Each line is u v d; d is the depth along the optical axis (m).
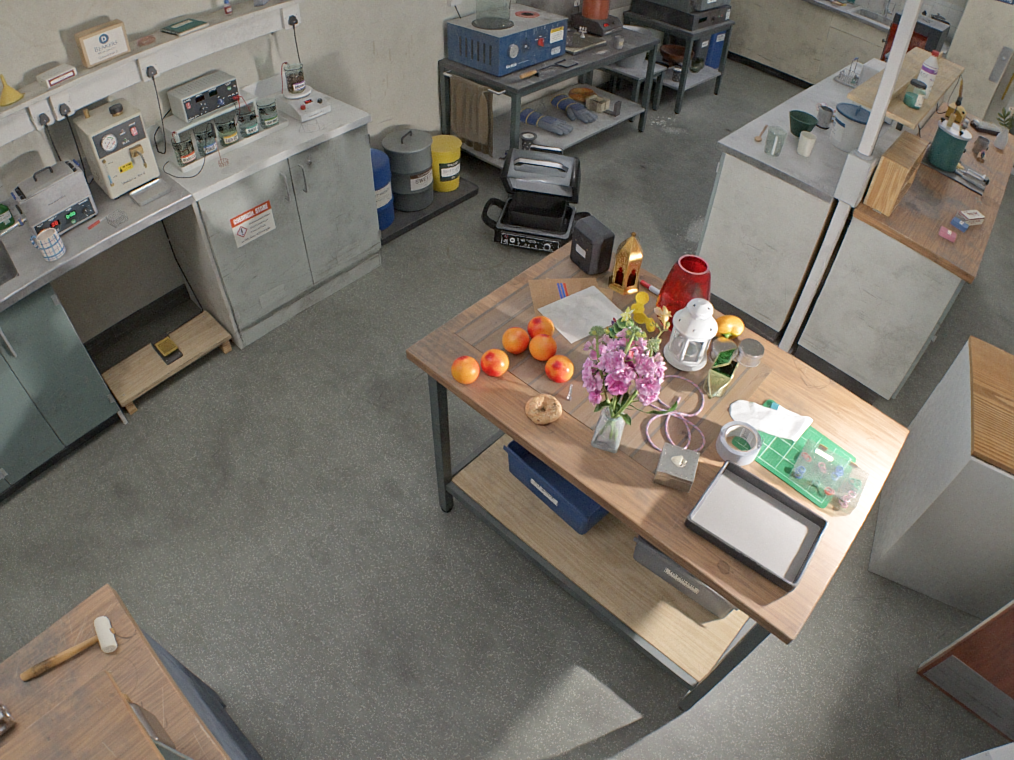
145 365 2.811
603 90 4.645
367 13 3.083
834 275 2.635
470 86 3.465
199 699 1.539
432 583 2.267
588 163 4.245
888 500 2.385
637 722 1.938
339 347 3.040
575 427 1.655
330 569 2.290
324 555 2.327
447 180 3.825
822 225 2.549
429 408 2.803
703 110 4.955
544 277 2.050
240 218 2.595
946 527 1.929
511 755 1.870
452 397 2.847
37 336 2.133
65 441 2.464
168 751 0.812
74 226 2.189
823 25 4.958
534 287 2.014
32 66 2.025
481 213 3.802
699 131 4.675
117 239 2.177
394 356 3.006
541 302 1.966
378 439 2.687
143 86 2.447
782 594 1.345
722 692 1.996
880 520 2.385
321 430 2.712
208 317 3.028
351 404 2.810
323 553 2.332
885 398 2.753
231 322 2.889
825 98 3.166
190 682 1.617
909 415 2.817
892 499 2.339
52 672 1.219
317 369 2.944
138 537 2.334
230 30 2.448
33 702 1.167
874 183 2.318
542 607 2.213
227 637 2.094
